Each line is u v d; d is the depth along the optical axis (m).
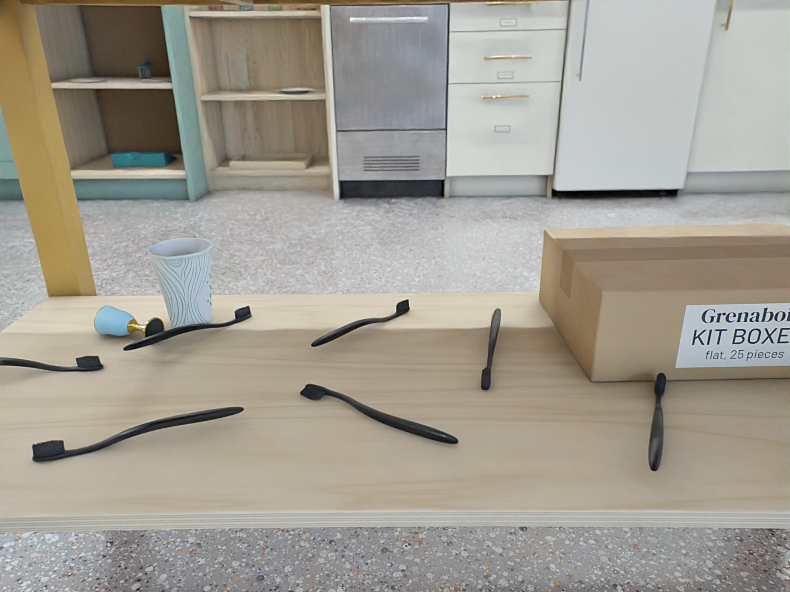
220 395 0.687
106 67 3.077
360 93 2.590
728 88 2.585
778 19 2.489
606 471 0.561
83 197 2.833
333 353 0.775
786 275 0.698
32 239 2.268
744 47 2.527
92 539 0.905
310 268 1.952
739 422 0.630
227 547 0.885
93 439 0.616
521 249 2.101
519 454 0.584
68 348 0.798
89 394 0.694
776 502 0.524
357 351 0.779
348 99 2.599
